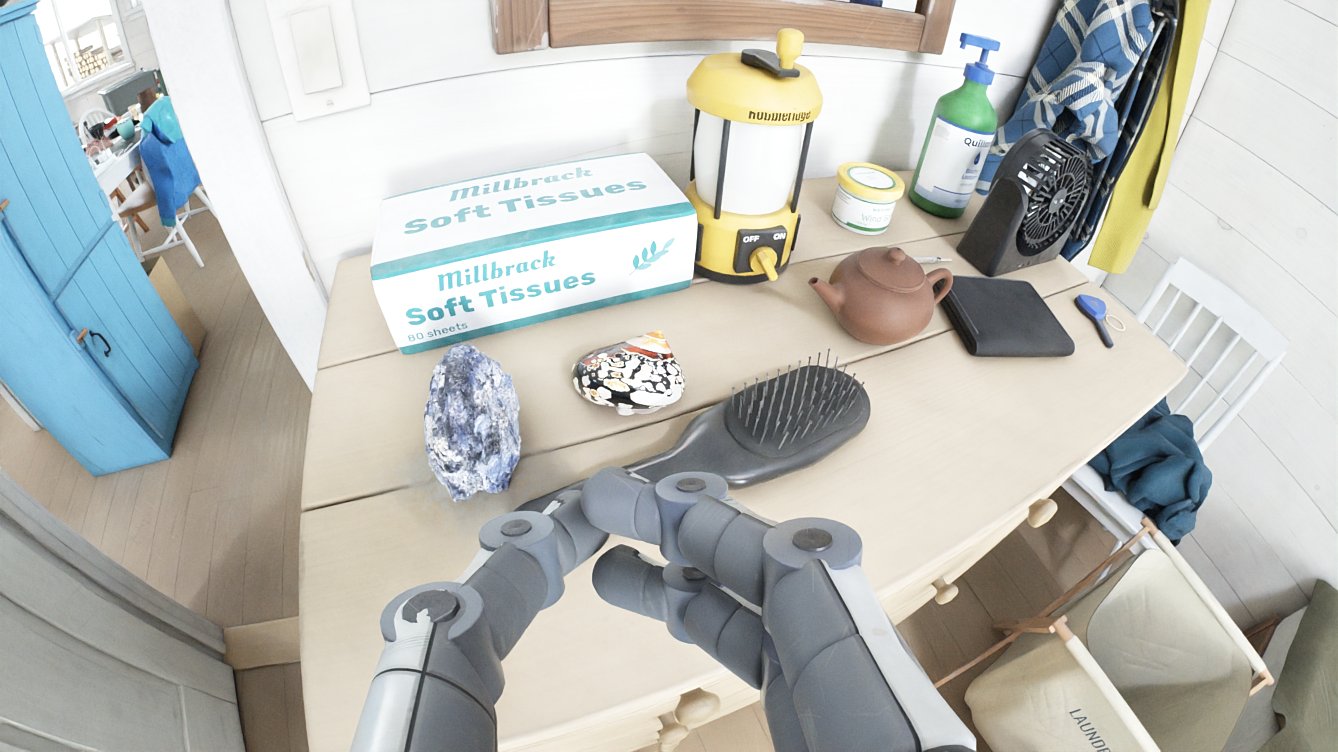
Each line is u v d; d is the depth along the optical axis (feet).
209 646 2.721
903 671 0.177
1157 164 2.394
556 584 0.364
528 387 1.072
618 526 0.369
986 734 2.638
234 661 2.858
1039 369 1.223
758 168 1.162
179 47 0.782
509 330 1.194
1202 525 3.519
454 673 0.214
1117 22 1.499
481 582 0.294
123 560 3.124
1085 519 4.545
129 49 9.380
